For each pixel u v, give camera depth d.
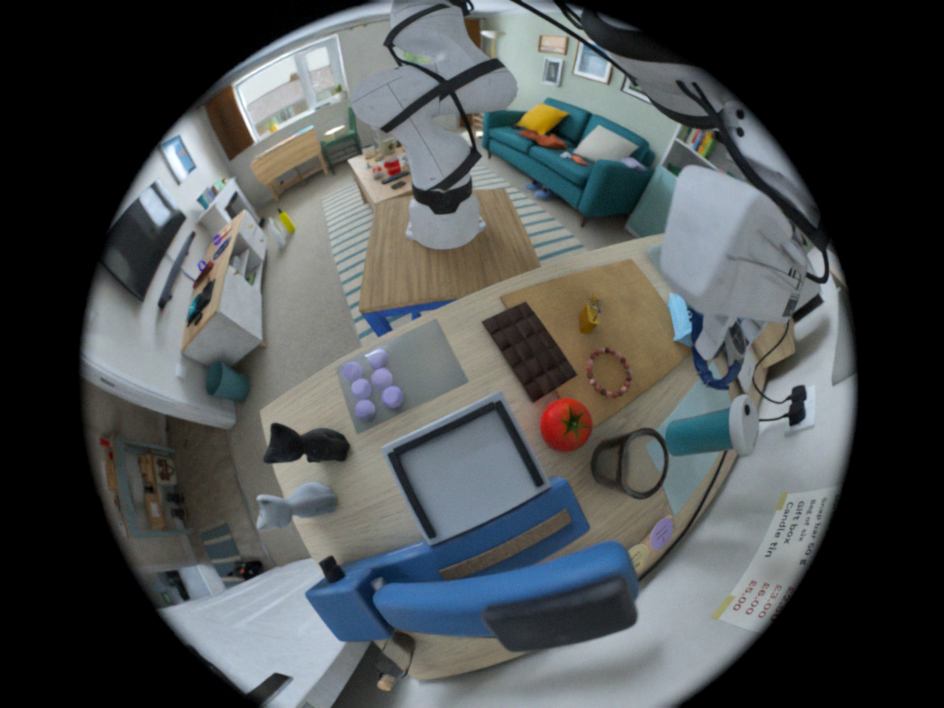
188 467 0.869
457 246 0.463
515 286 0.323
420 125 0.205
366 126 1.682
